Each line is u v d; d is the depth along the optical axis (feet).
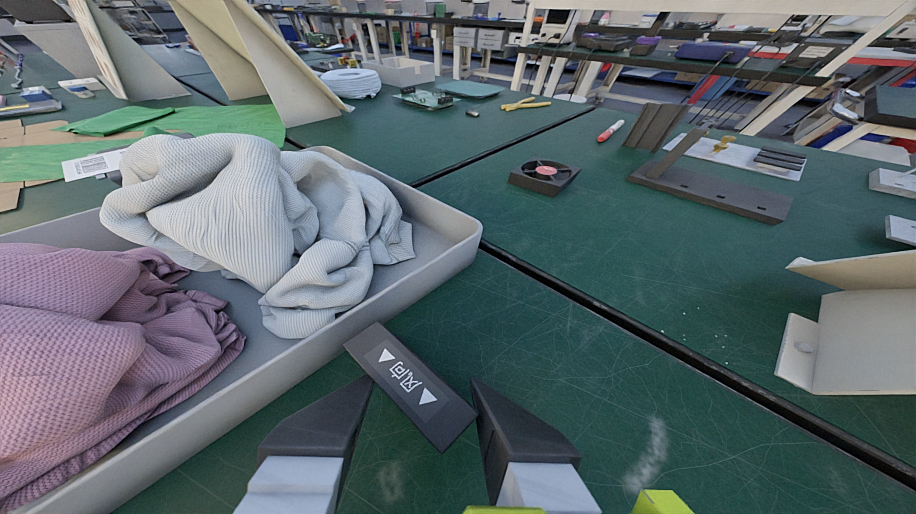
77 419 0.366
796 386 0.589
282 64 1.485
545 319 0.713
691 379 0.601
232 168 0.512
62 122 1.829
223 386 0.586
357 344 0.427
